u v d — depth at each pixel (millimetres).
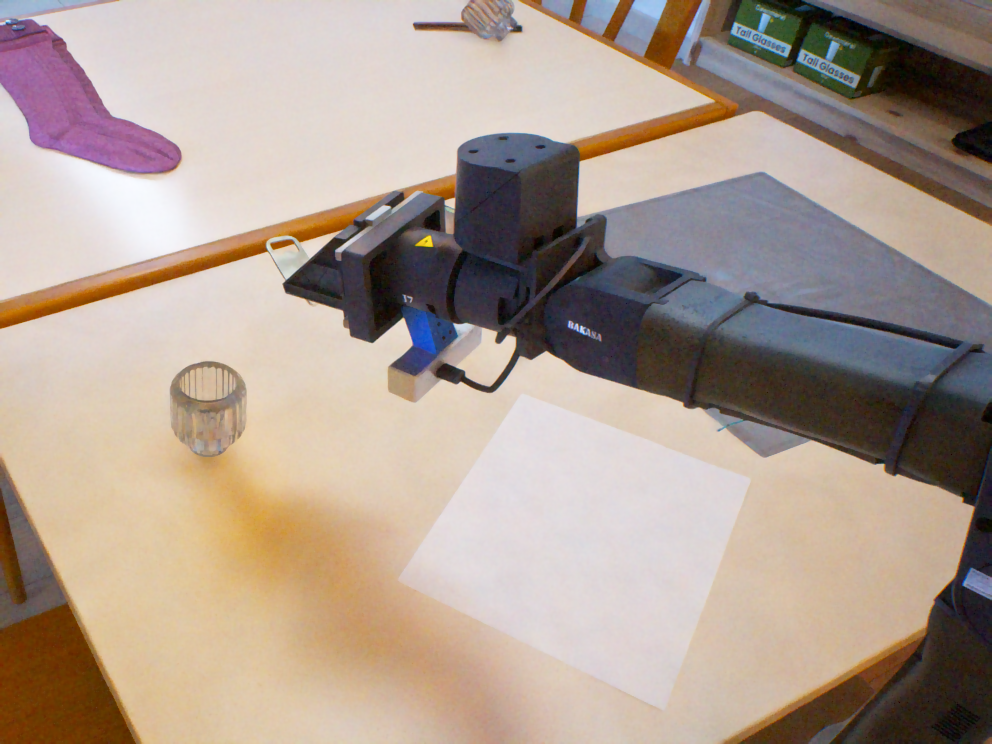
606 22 3598
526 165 586
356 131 1362
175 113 1403
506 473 902
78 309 1086
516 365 1015
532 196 590
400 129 1366
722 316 531
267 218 1198
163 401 975
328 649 765
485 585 809
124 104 1424
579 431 942
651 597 800
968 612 458
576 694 736
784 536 847
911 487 888
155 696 735
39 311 1081
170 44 1580
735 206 1239
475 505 873
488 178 596
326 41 1587
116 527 856
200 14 1672
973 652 477
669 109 1408
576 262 619
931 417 449
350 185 1255
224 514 867
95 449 926
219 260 1154
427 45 1575
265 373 1006
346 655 761
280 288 1114
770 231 1197
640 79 1481
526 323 646
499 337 647
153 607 794
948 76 2993
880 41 2844
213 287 1116
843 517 863
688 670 751
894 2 2684
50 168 1289
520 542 842
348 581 813
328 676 748
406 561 828
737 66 3193
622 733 712
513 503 875
